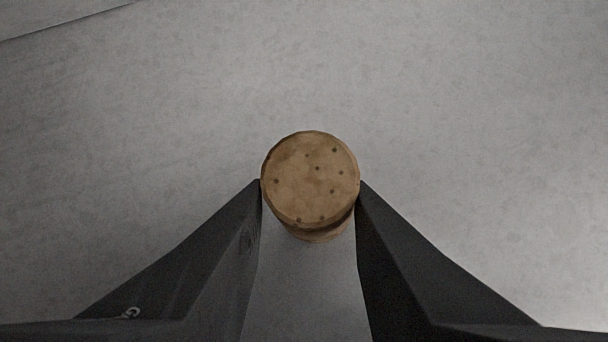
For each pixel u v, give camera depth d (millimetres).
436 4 173
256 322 151
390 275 91
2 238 161
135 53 174
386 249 93
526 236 153
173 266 86
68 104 171
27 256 160
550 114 162
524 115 162
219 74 171
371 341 149
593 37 167
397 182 159
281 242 157
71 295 156
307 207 114
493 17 170
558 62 166
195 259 88
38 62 175
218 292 89
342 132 164
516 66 166
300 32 173
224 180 162
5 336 51
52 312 155
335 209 114
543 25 169
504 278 151
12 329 55
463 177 158
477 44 168
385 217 105
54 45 176
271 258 156
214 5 177
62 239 160
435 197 157
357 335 149
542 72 165
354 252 155
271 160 117
